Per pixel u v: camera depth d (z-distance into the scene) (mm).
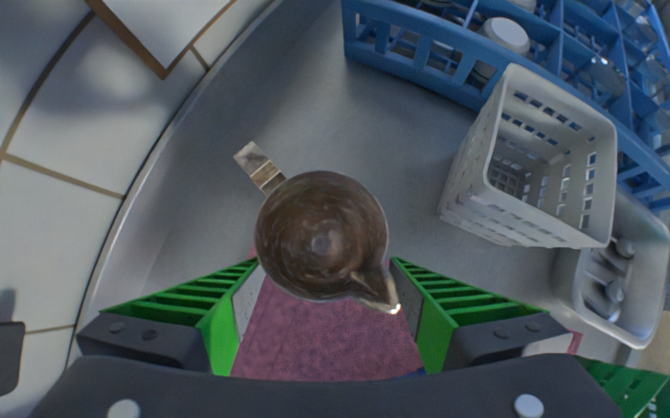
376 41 267
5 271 101
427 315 86
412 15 211
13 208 101
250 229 273
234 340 84
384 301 123
